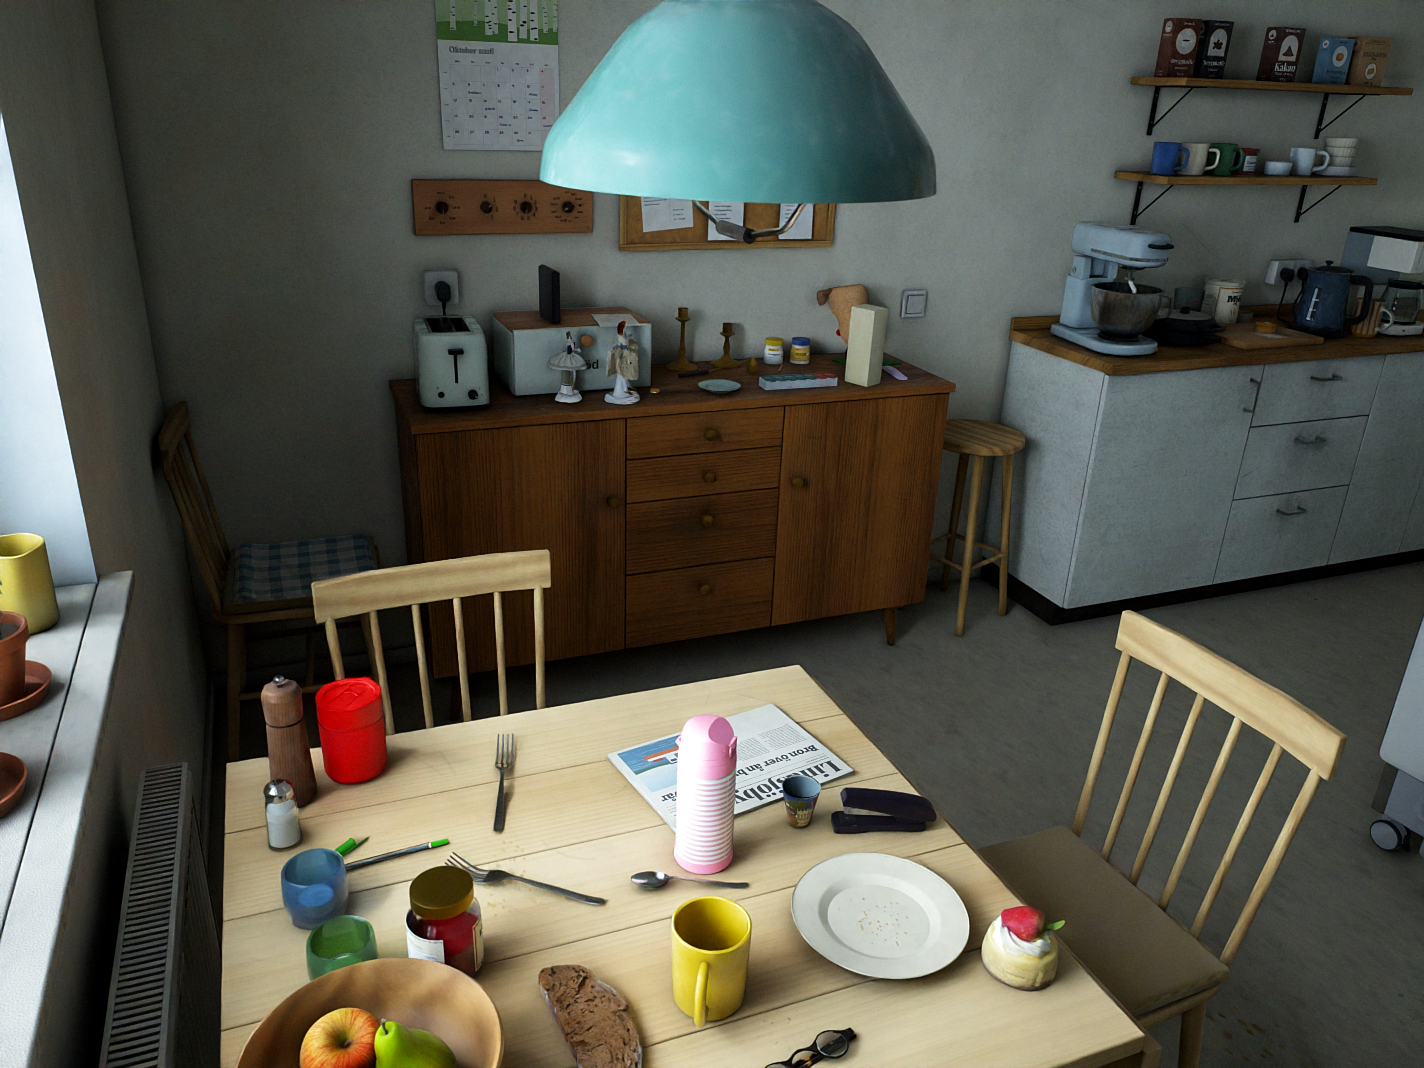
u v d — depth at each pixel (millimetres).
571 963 1158
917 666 3290
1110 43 3312
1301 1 3514
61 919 949
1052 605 3552
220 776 2662
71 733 1205
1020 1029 1097
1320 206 3874
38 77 1585
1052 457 3453
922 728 2971
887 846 1355
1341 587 3939
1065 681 3237
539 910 1230
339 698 1414
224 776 2662
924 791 2704
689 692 1682
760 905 1250
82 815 1079
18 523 1493
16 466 1466
